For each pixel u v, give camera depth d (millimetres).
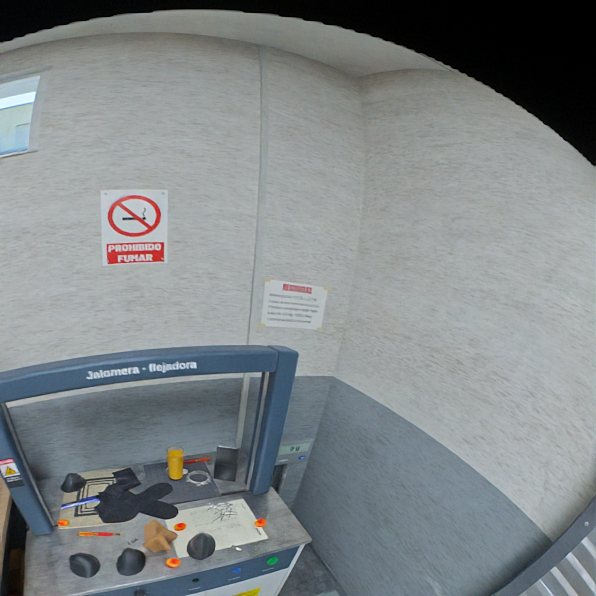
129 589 878
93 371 643
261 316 1036
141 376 690
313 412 1468
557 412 435
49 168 438
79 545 935
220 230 752
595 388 297
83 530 986
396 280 790
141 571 869
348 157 528
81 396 1071
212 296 934
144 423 1243
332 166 570
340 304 1061
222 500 1119
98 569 862
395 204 586
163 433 1307
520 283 381
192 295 914
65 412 1094
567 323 306
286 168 581
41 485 1163
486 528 735
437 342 754
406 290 773
